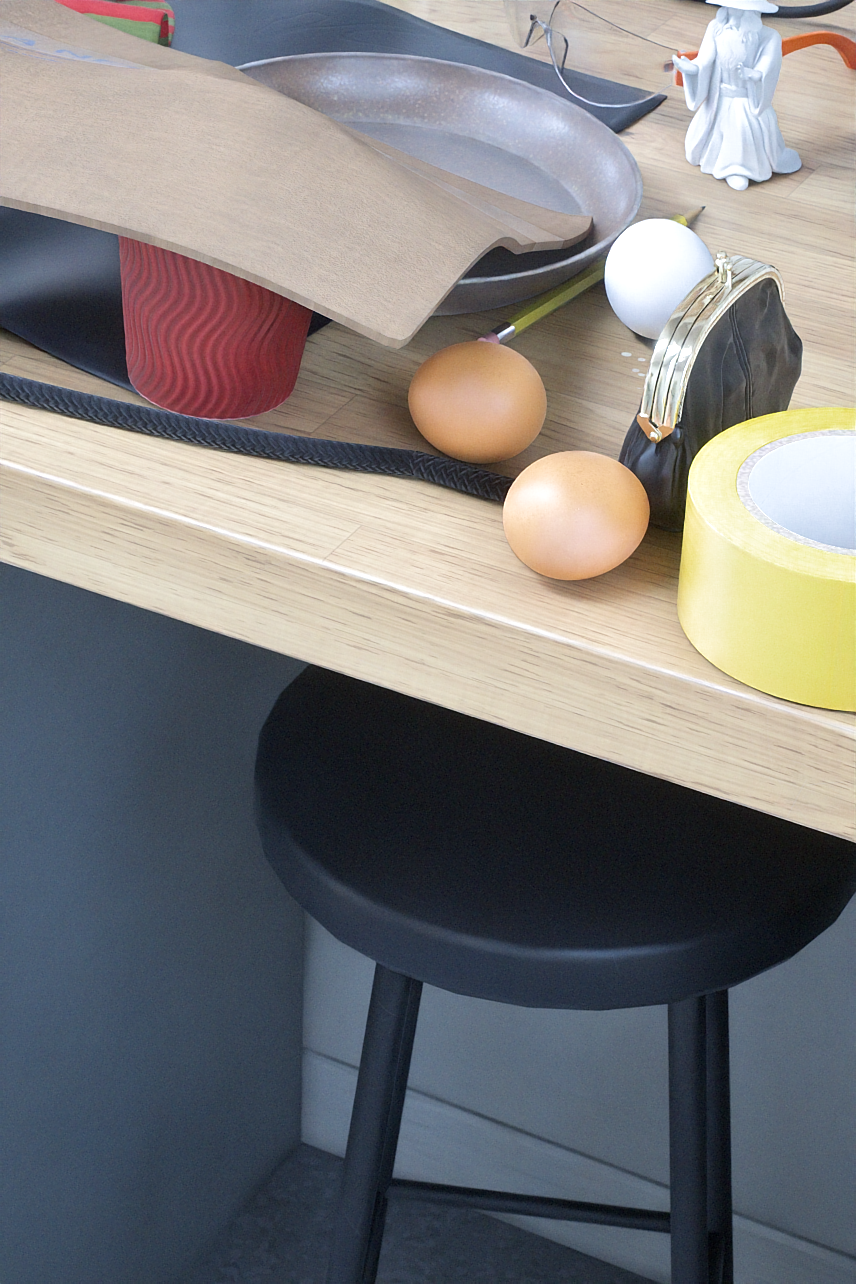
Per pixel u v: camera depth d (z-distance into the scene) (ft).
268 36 4.981
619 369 4.117
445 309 4.161
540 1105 6.868
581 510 3.586
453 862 4.746
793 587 3.410
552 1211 5.992
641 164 4.646
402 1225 7.004
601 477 3.607
